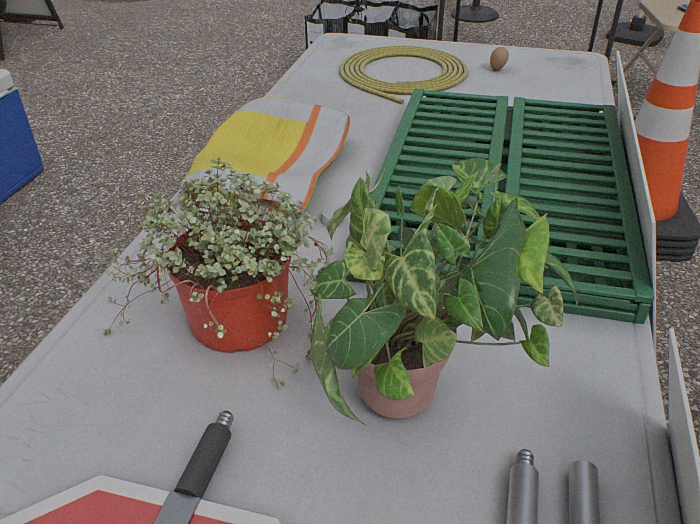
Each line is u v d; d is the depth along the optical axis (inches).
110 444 27.21
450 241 23.47
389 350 25.98
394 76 59.76
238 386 29.71
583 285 32.52
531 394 29.13
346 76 58.87
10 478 25.94
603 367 30.40
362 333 23.22
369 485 25.50
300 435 27.47
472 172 25.58
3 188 96.87
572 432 27.44
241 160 42.70
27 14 163.87
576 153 43.71
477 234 36.13
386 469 26.08
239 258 28.70
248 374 30.29
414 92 52.14
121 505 24.27
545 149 45.64
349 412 26.50
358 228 25.63
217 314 29.50
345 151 48.03
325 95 56.41
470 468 26.08
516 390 29.33
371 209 23.78
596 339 31.90
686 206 86.60
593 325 32.70
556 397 28.98
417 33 122.38
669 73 75.12
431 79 58.15
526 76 59.40
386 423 27.92
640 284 32.41
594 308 32.88
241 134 46.44
